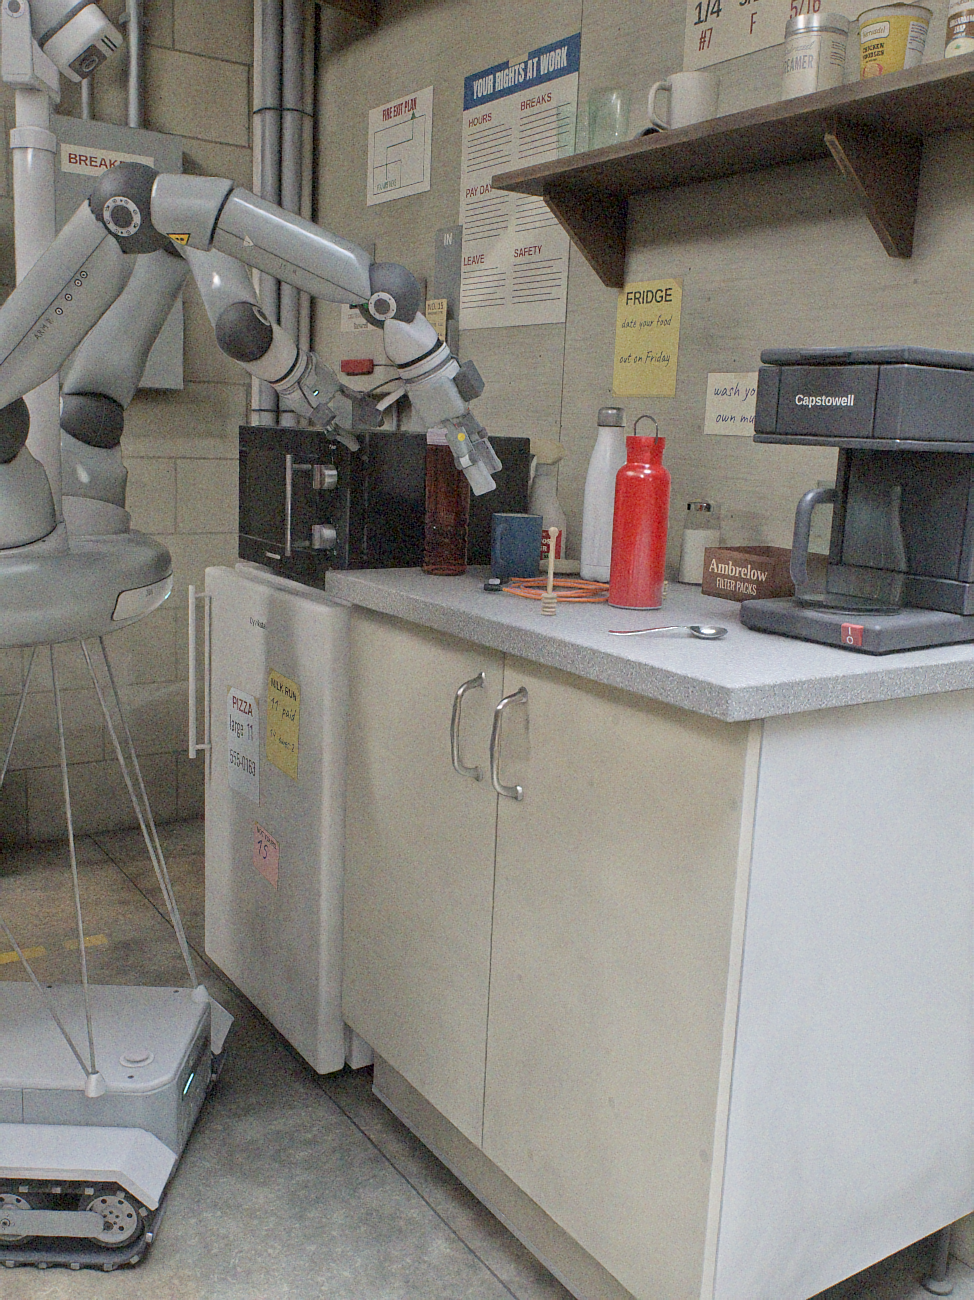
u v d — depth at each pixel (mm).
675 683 1211
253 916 2240
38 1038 1777
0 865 3017
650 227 2104
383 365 2717
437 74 2641
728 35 1919
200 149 3101
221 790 2336
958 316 1612
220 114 3113
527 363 2434
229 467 3294
